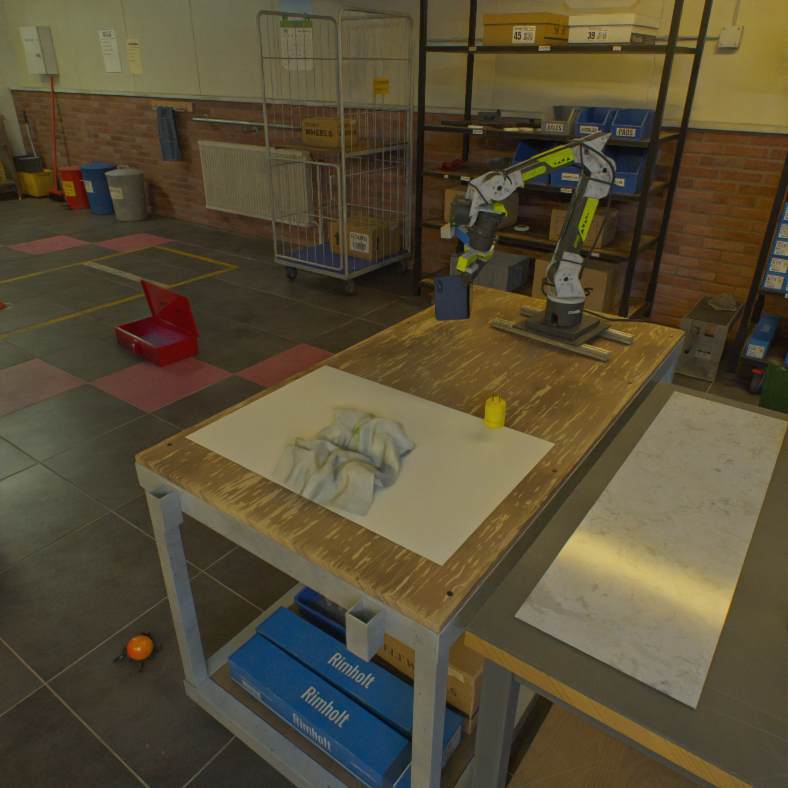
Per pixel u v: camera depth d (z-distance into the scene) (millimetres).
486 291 1948
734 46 3227
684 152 3455
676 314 3797
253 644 1391
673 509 974
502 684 798
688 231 3588
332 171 4952
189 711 1532
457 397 1325
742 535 921
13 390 3017
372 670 1334
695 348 3169
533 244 3438
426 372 1431
